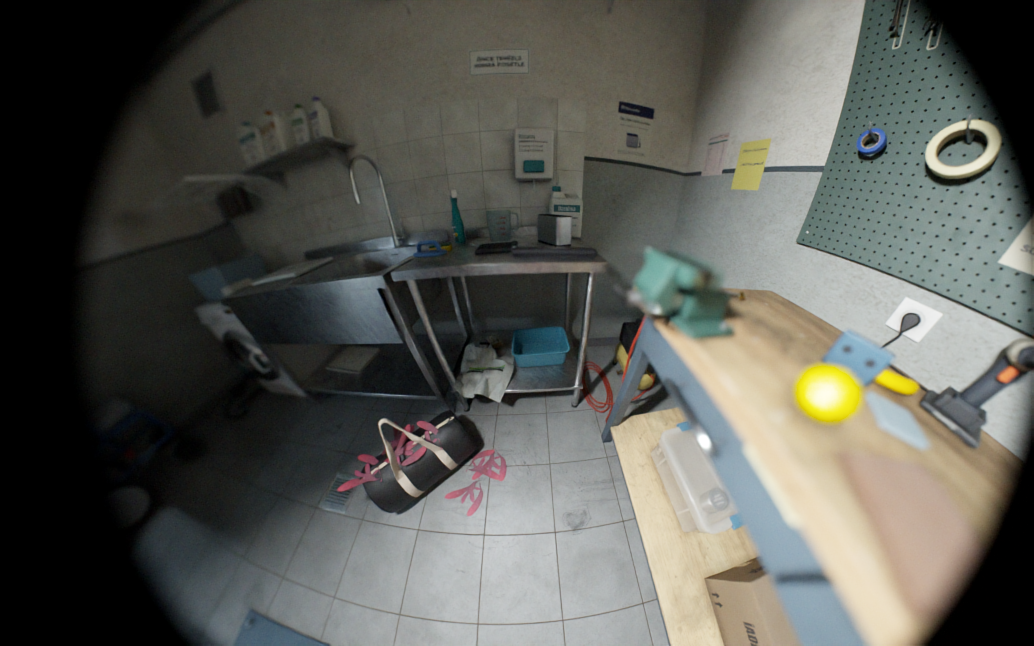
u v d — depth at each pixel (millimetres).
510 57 585
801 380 178
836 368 150
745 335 328
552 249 632
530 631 342
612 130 814
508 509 686
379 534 516
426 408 1079
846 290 331
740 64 433
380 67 505
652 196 1021
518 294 1317
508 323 1442
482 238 1023
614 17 490
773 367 250
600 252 1203
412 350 755
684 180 967
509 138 801
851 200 272
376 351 1182
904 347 199
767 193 528
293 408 890
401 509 617
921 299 164
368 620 277
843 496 89
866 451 112
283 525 404
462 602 392
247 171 454
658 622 342
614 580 470
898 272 200
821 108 268
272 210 716
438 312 1329
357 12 327
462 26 473
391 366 1095
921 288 163
